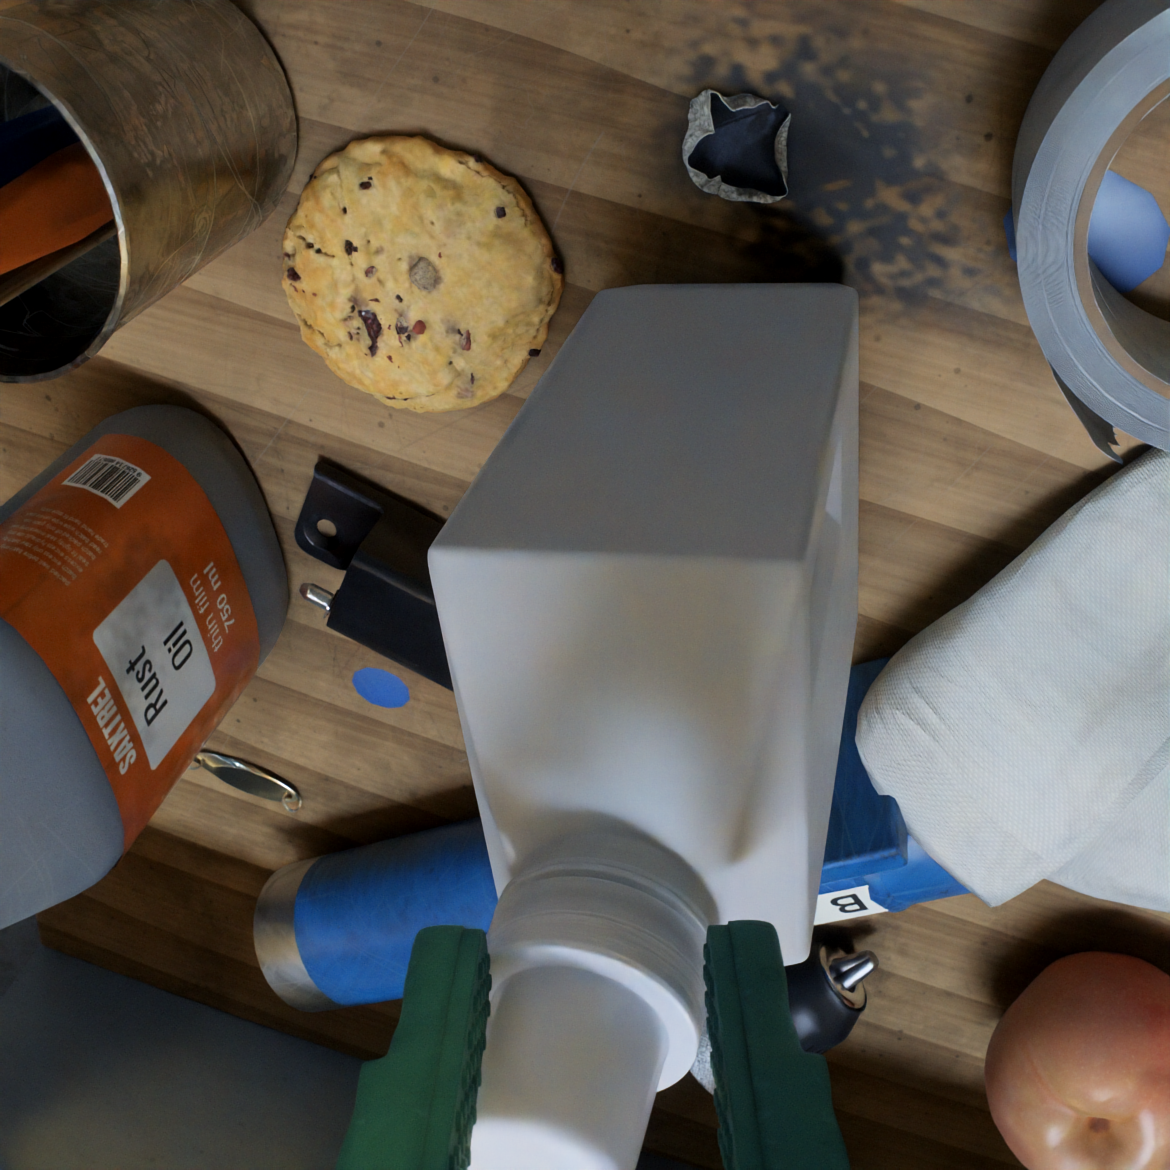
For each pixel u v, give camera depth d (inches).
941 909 18.07
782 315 12.22
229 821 20.75
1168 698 13.28
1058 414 13.65
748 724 8.81
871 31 11.99
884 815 14.18
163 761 14.62
